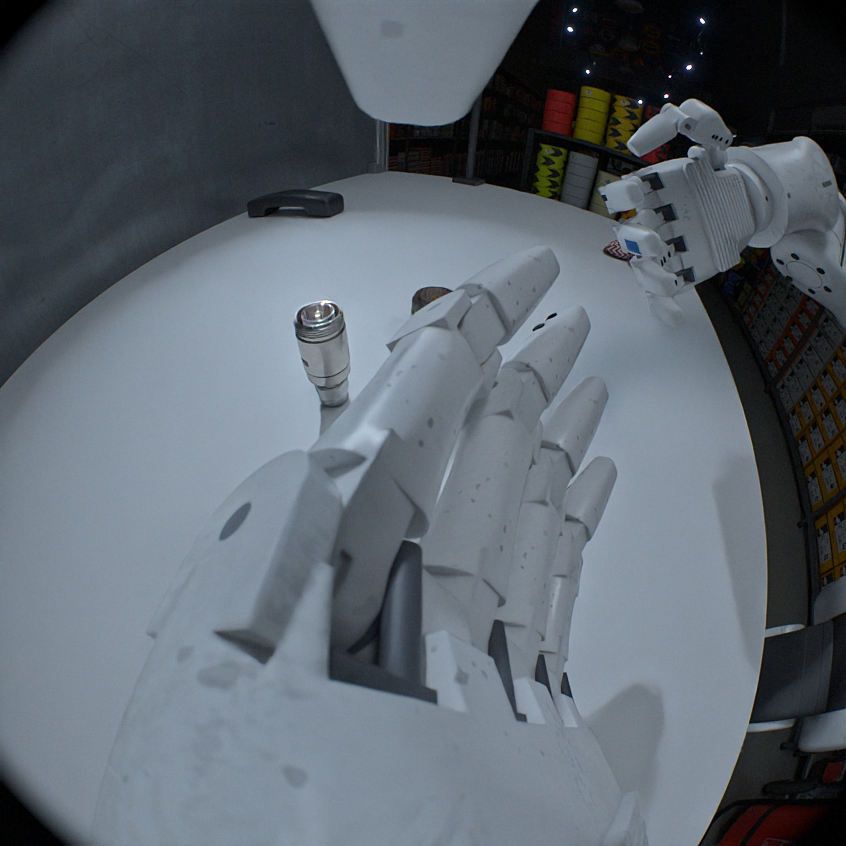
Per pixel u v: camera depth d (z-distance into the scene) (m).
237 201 0.443
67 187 0.160
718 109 2.989
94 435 0.146
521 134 5.100
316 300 0.247
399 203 0.465
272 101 0.365
